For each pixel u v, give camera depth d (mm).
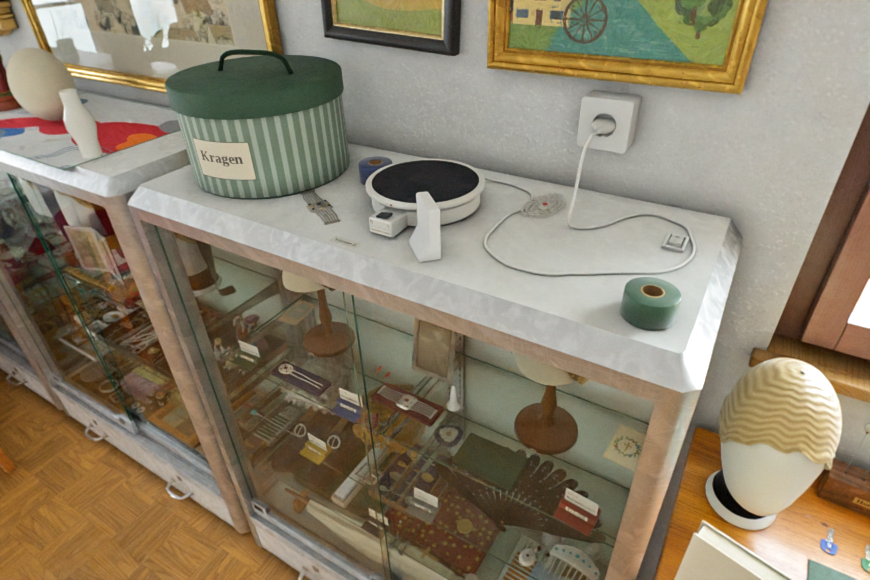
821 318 899
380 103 1127
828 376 897
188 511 1810
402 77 1069
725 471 860
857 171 808
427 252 765
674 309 620
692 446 1045
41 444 2065
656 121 863
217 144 915
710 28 754
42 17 1593
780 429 746
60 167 1123
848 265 840
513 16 885
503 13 884
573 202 835
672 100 836
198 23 1270
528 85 944
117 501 1849
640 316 628
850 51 699
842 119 738
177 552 1692
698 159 859
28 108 1331
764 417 762
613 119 868
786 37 726
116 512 1814
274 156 929
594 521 923
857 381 886
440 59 1007
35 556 1694
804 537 887
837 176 773
